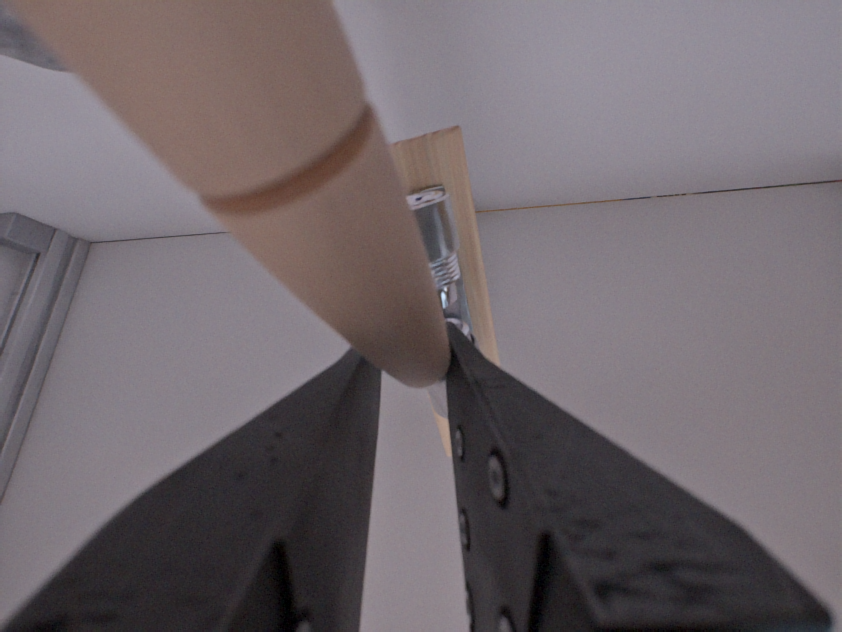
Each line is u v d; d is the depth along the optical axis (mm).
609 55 205
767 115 241
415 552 293
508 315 332
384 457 321
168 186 350
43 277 437
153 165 320
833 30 189
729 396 276
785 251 296
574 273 330
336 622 52
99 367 424
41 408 426
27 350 422
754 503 255
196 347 401
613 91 227
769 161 283
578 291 324
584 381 302
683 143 268
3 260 430
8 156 318
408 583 288
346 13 189
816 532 243
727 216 314
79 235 468
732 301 294
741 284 296
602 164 293
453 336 88
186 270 438
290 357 371
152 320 427
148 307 434
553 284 331
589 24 189
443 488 302
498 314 335
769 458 260
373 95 237
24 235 422
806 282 287
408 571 291
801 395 266
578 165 296
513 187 328
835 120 243
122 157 311
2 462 400
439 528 295
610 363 301
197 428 372
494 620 52
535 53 205
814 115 240
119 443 388
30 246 428
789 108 235
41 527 379
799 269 290
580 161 291
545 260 340
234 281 416
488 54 207
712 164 289
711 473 265
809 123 246
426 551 292
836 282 282
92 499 375
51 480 393
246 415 363
